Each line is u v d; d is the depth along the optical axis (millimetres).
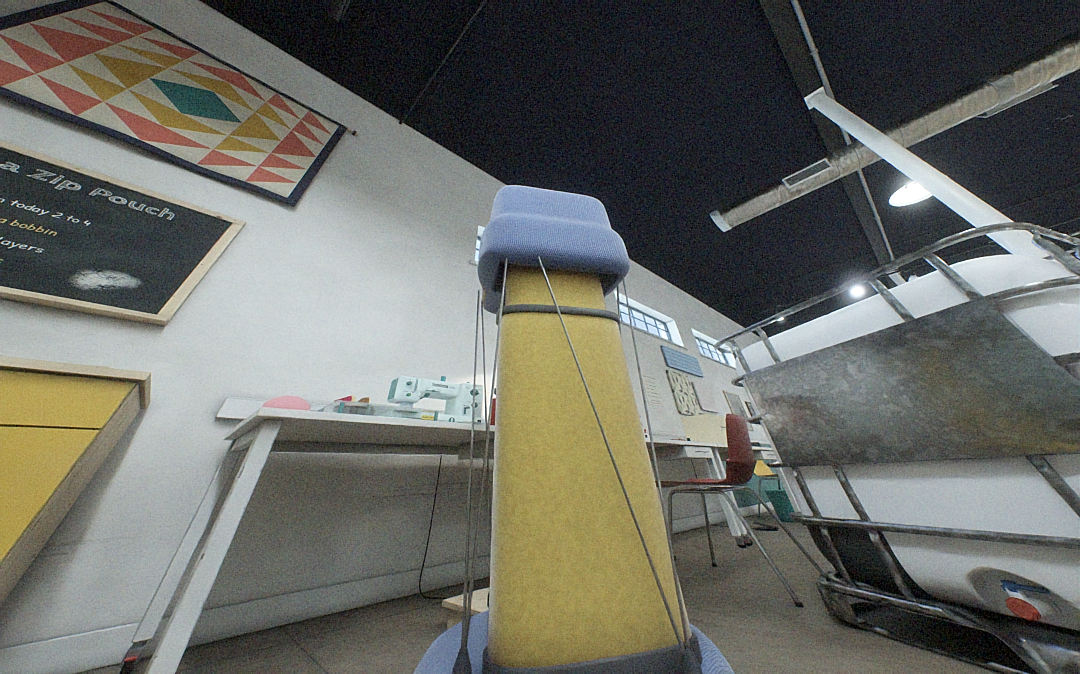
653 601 549
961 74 2933
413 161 2955
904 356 960
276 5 2360
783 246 5096
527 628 500
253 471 830
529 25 2513
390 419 1063
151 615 934
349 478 1487
